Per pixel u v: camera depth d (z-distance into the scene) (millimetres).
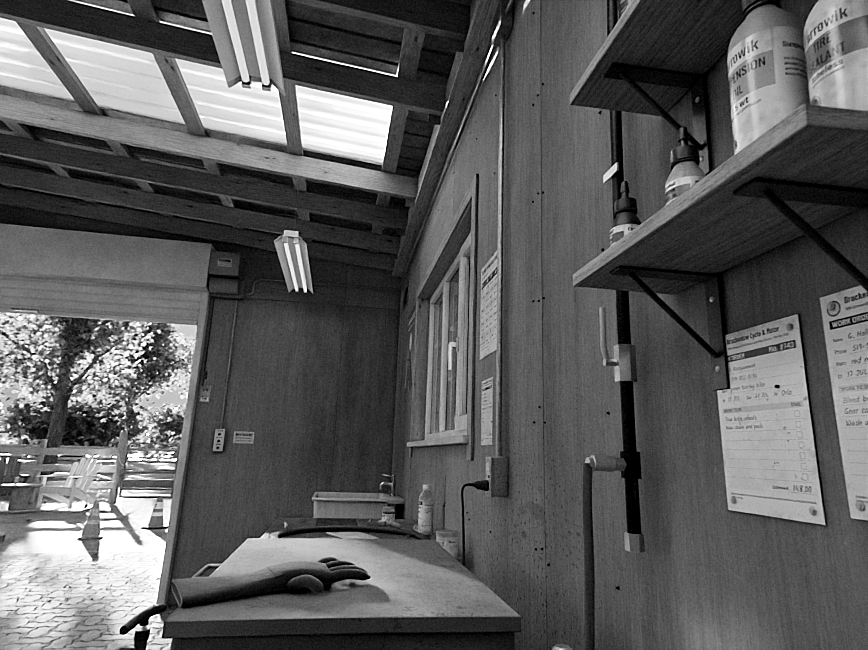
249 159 3562
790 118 442
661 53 783
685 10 710
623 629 937
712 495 741
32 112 3407
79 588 4809
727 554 708
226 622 847
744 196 538
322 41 2664
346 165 3662
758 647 653
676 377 835
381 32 2561
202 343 4736
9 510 9988
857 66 469
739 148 554
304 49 2733
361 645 878
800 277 626
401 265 4875
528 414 1464
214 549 4471
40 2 2554
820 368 592
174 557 4415
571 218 1275
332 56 2754
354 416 4872
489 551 1730
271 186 4092
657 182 928
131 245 4689
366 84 2733
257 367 4831
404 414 4185
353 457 4795
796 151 461
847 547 551
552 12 1520
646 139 974
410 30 2472
